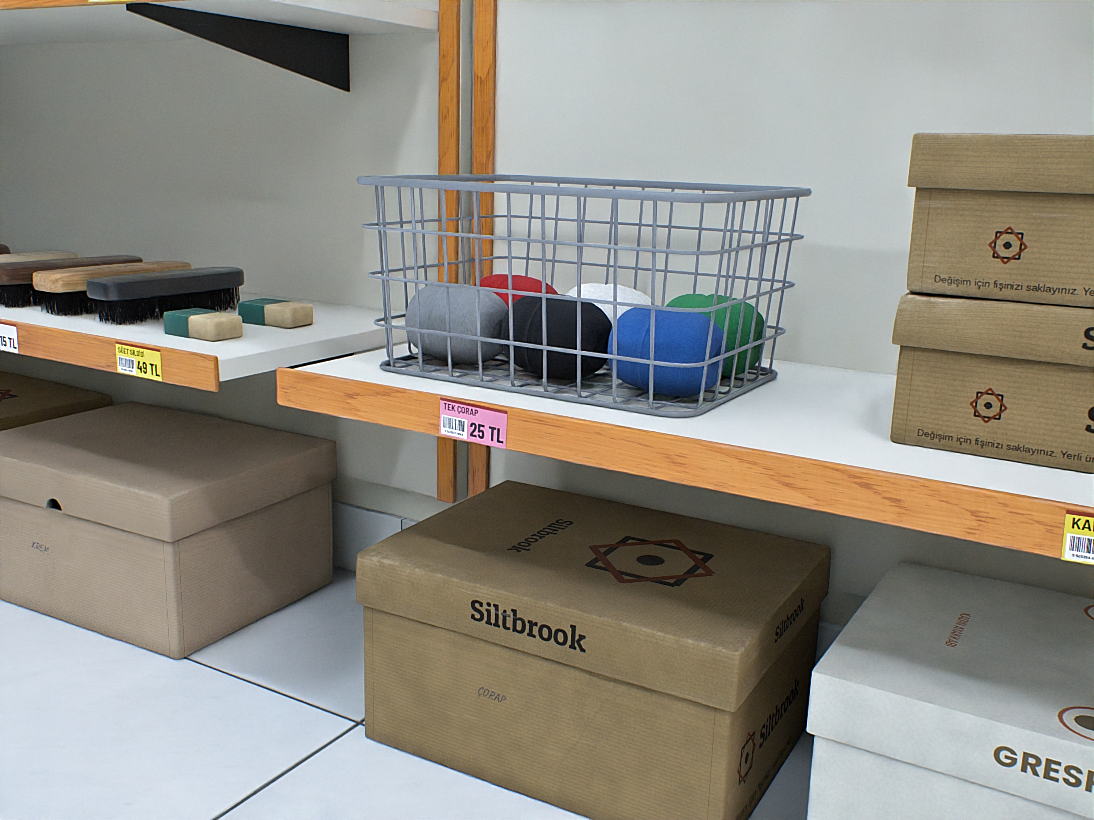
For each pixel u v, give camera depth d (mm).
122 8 945
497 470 1118
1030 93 797
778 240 789
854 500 610
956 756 660
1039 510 560
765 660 780
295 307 1023
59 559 1100
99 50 1306
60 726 923
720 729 742
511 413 721
